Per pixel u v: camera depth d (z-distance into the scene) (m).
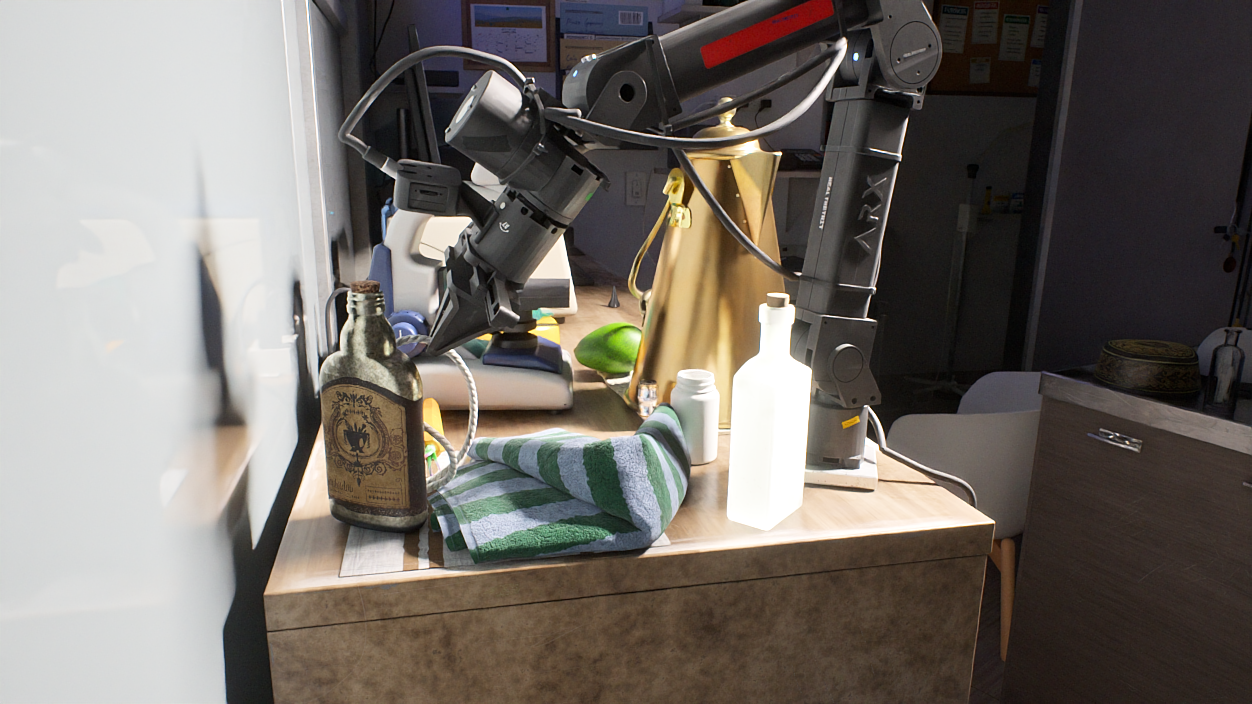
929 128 4.585
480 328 0.694
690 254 0.931
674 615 0.669
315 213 1.169
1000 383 2.711
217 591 0.577
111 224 0.412
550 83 2.821
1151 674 1.661
